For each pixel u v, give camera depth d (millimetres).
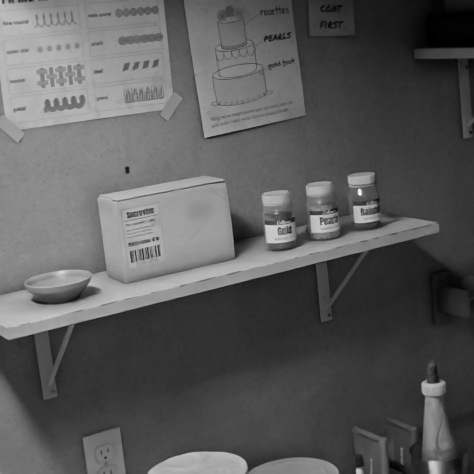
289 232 1934
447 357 2355
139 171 1949
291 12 2062
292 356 2157
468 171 2323
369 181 2011
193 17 1963
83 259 1916
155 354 2008
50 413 1919
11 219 1844
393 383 2290
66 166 1881
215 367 2073
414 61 2219
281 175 2095
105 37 1884
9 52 1807
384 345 2266
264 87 2050
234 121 2027
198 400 2064
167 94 1957
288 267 1878
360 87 2162
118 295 1760
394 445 2191
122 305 1733
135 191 1864
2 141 1821
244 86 2029
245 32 2019
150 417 2018
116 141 1921
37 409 1907
